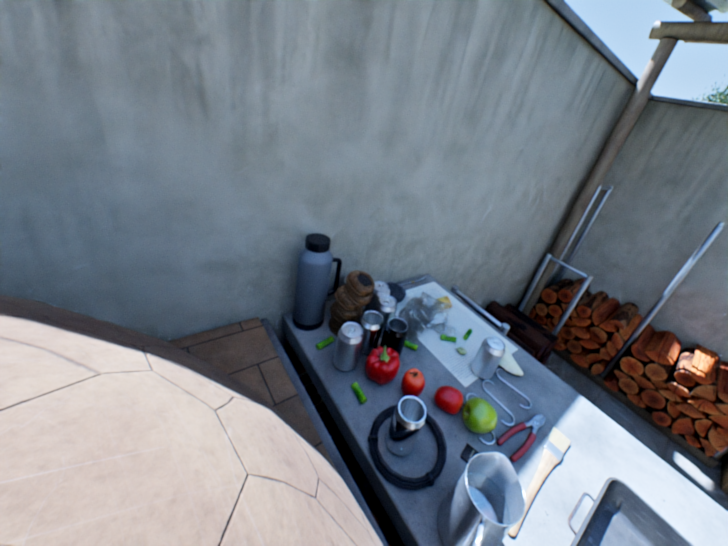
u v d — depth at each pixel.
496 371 0.894
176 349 0.344
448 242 1.320
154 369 0.243
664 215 2.076
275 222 0.753
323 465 0.317
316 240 0.766
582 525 0.533
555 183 1.750
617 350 2.027
